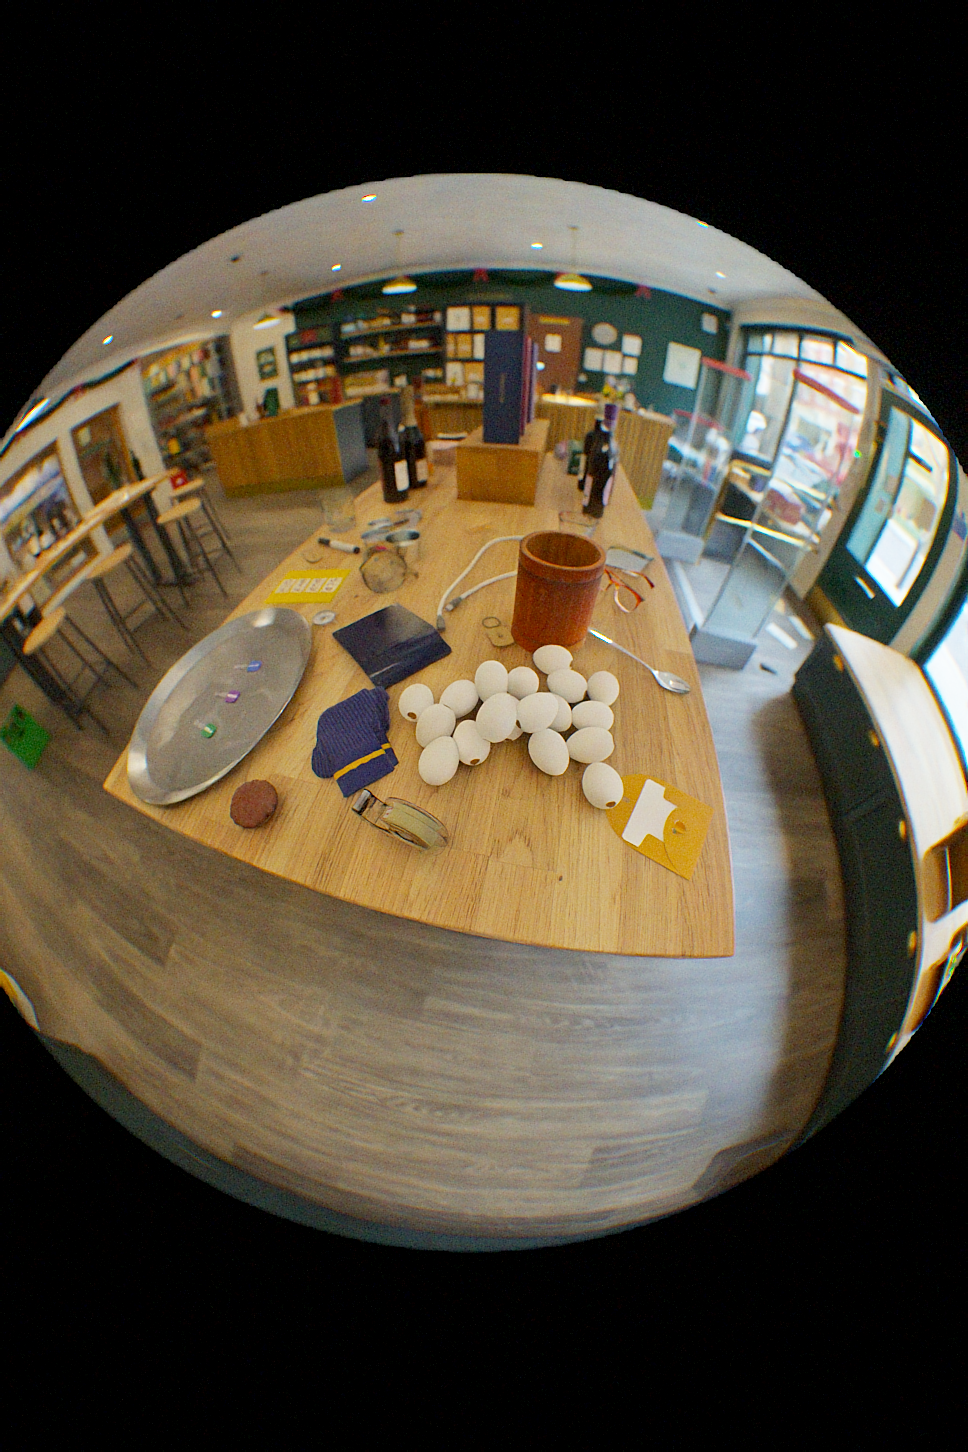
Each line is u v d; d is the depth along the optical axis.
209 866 1.105
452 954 0.976
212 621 2.021
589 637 0.564
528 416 1.053
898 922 0.570
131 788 0.367
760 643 1.876
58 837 1.061
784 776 1.316
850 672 1.118
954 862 0.462
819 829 1.144
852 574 1.630
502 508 0.899
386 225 1.111
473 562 0.697
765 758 1.379
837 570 1.800
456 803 0.393
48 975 0.597
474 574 0.680
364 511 0.907
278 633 0.574
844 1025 0.572
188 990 0.810
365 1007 0.864
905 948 0.471
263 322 2.064
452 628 0.577
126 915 0.928
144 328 1.339
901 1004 0.314
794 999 0.746
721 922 0.298
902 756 0.814
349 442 3.335
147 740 0.434
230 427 2.979
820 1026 0.632
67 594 2.697
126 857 1.076
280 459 3.310
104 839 1.107
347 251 1.608
